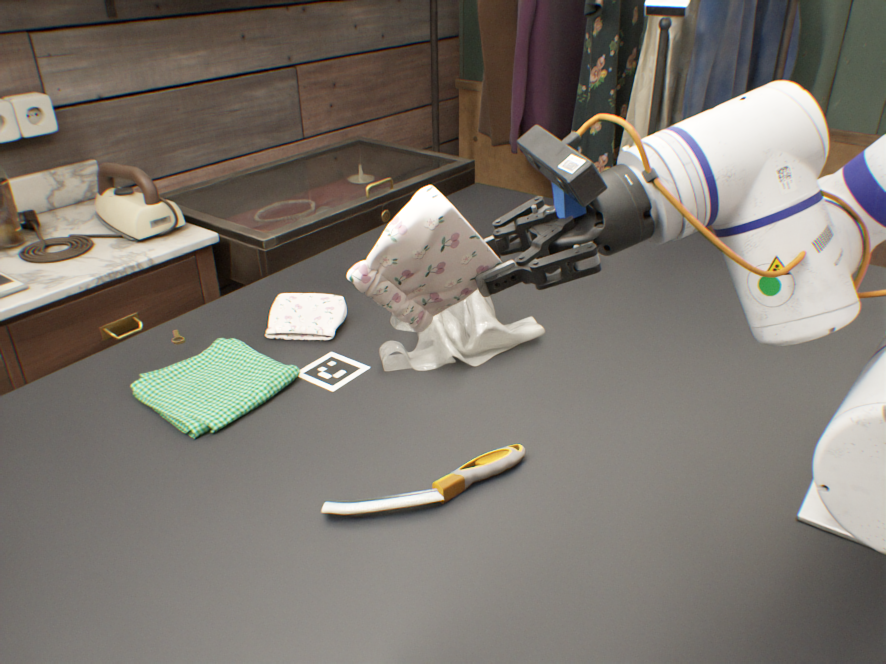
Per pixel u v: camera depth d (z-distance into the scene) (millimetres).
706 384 1168
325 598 799
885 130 2030
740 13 1775
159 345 1281
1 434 1058
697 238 1710
